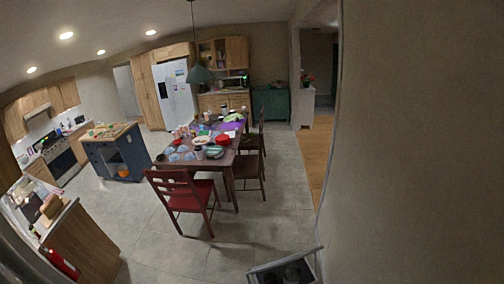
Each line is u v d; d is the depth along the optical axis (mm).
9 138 969
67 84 2439
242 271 1338
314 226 1693
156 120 4152
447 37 220
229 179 1711
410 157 431
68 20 752
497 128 127
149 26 2225
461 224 197
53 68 1922
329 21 3247
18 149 1282
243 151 3233
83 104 3233
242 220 1886
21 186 876
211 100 3844
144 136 4144
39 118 1869
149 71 3541
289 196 2181
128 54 3884
